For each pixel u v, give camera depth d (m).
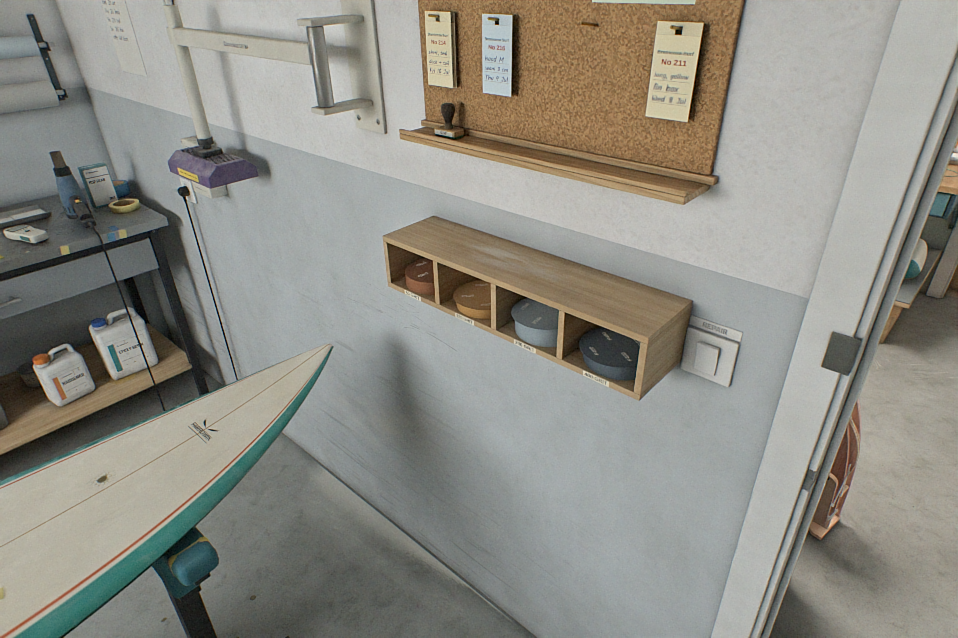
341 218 1.599
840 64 0.727
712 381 1.020
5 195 2.433
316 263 1.788
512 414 1.432
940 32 0.646
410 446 1.842
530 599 1.714
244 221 2.006
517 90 1.041
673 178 0.906
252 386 1.393
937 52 0.654
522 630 1.792
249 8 1.505
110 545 1.066
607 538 1.374
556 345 1.065
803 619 1.810
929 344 3.056
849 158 0.758
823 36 0.727
